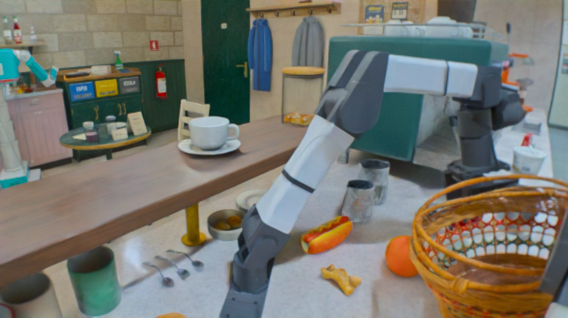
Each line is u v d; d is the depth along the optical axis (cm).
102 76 383.3
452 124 93.4
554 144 432.2
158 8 470.7
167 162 68.3
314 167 52.9
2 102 282.5
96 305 53.7
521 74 232.7
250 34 404.3
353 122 48.9
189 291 60.9
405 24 94.1
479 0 240.5
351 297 58.4
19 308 44.2
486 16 240.1
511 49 233.5
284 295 59.5
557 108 509.3
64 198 52.8
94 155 405.4
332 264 64.8
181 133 294.8
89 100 380.0
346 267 66.5
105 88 391.1
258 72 411.1
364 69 46.9
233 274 62.5
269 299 58.6
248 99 447.0
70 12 386.5
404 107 98.1
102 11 414.3
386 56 46.3
